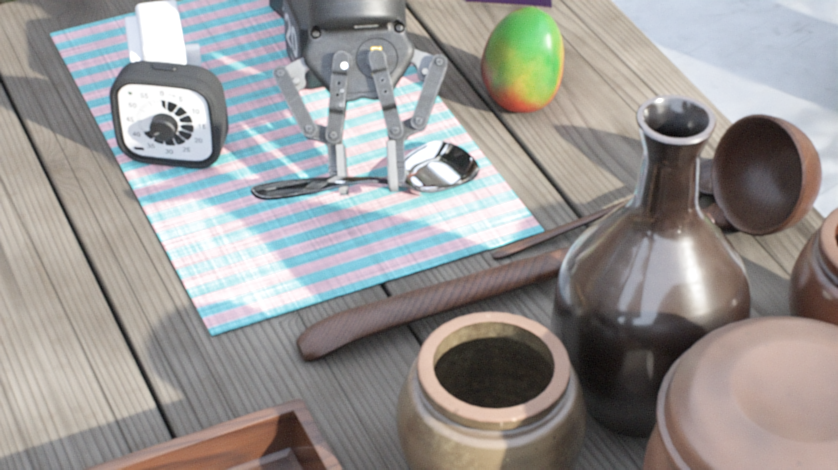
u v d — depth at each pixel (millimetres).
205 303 1252
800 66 1703
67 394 1187
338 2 1284
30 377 1199
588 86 1452
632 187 1353
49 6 1540
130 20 1412
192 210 1329
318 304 1254
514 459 1020
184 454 1103
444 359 1106
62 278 1275
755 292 1264
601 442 1156
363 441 1155
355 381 1197
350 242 1302
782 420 929
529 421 1015
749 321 995
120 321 1244
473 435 1020
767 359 963
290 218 1322
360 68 1306
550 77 1383
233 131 1403
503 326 1072
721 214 1308
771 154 1318
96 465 1087
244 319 1239
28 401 1183
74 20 1524
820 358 964
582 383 1119
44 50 1490
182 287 1267
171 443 1101
